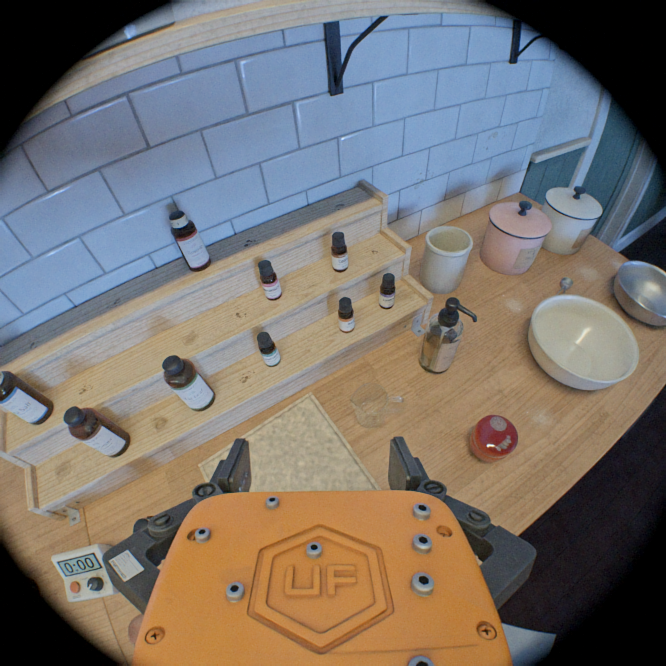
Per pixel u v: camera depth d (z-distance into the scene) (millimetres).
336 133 552
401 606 78
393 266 631
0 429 452
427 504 117
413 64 522
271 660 64
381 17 335
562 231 731
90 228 455
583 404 549
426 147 670
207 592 82
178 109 410
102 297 523
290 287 591
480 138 724
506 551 118
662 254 2014
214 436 575
